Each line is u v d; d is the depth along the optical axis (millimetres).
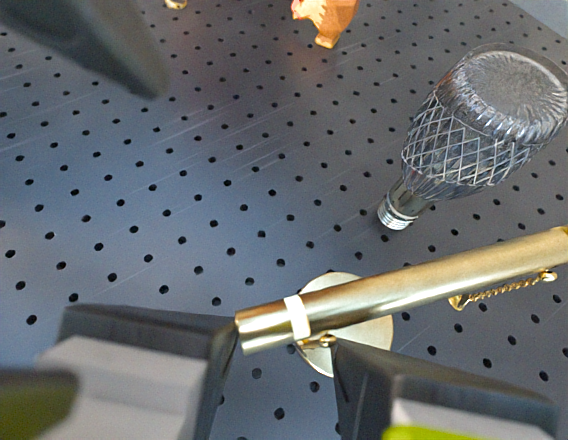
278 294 212
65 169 248
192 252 220
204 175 248
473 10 371
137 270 212
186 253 220
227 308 205
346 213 242
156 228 226
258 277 216
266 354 195
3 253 211
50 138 253
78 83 280
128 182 241
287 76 302
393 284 87
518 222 249
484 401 50
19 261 209
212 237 226
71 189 235
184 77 292
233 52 312
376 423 55
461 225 244
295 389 188
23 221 221
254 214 236
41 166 241
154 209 232
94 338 52
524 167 274
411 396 51
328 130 278
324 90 297
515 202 257
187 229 227
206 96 284
